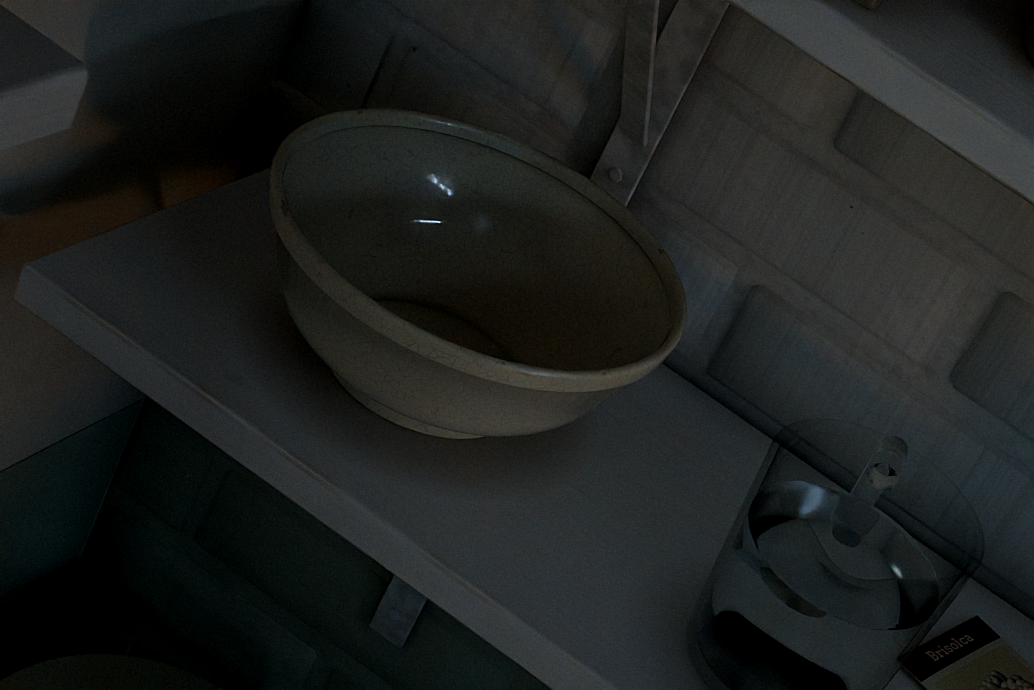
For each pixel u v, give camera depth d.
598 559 0.934
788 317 1.067
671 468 1.020
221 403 0.897
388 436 0.933
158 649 1.285
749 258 1.068
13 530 1.178
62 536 1.241
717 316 1.085
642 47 0.976
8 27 0.531
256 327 0.951
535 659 0.879
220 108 1.098
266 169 1.062
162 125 1.054
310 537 1.215
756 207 1.055
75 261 0.927
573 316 1.025
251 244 1.002
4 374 1.064
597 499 0.970
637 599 0.925
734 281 1.075
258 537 1.228
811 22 0.774
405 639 1.208
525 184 1.035
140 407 1.231
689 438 1.049
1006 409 1.042
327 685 1.246
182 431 1.227
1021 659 1.027
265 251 1.003
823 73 1.021
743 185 1.054
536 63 1.072
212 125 1.101
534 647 0.877
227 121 1.113
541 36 1.067
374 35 1.100
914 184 1.023
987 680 0.996
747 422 1.097
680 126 1.056
